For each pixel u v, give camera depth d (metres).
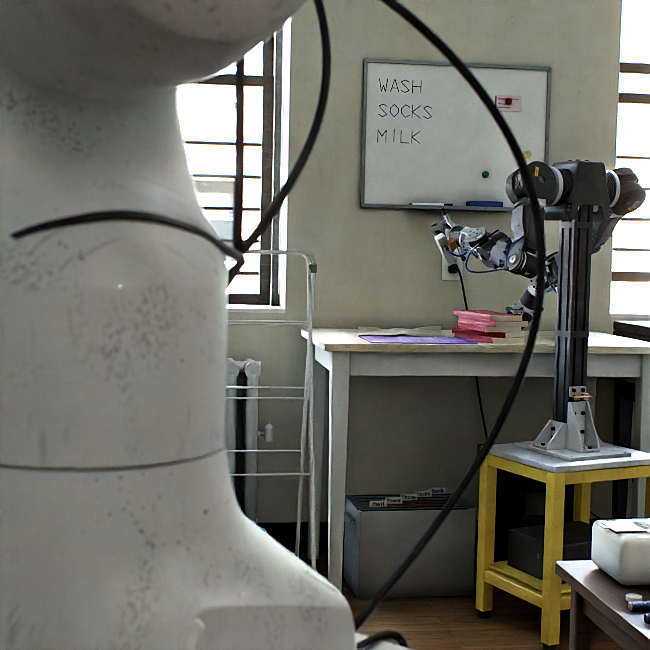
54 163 0.439
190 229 0.430
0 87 0.436
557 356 2.967
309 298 2.998
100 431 0.400
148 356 0.405
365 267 3.618
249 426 3.416
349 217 3.599
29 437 0.399
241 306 3.685
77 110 0.449
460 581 3.220
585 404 2.952
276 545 0.487
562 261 2.954
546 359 3.158
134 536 0.407
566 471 2.761
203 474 0.429
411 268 3.639
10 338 0.399
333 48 3.552
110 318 0.398
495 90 3.628
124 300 0.400
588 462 2.811
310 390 2.945
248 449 3.421
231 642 0.430
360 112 3.579
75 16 0.356
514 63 3.636
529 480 3.385
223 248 0.447
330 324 3.616
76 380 0.397
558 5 3.643
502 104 3.634
